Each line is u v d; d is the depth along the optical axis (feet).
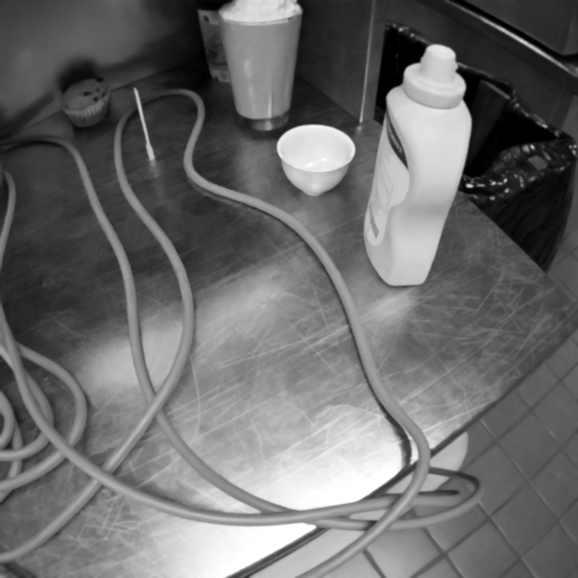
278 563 1.338
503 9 2.481
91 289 1.242
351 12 1.399
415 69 0.893
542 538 3.282
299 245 1.335
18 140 1.659
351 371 1.106
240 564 0.836
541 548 3.225
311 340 1.156
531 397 4.129
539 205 2.209
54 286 1.247
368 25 1.366
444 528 3.436
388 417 1.036
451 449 1.569
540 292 1.242
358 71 1.544
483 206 1.878
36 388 1.020
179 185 1.487
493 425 3.981
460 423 1.021
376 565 3.277
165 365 1.110
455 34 2.942
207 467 0.927
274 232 1.364
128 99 1.830
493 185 1.853
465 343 1.148
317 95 1.814
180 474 0.951
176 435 0.975
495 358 1.120
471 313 1.201
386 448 0.991
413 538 3.401
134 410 1.038
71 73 1.701
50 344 1.134
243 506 0.914
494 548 3.283
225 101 1.789
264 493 0.932
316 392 1.074
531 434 3.901
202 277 1.267
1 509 0.857
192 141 1.587
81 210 1.428
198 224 1.383
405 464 0.968
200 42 1.955
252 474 0.957
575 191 3.736
